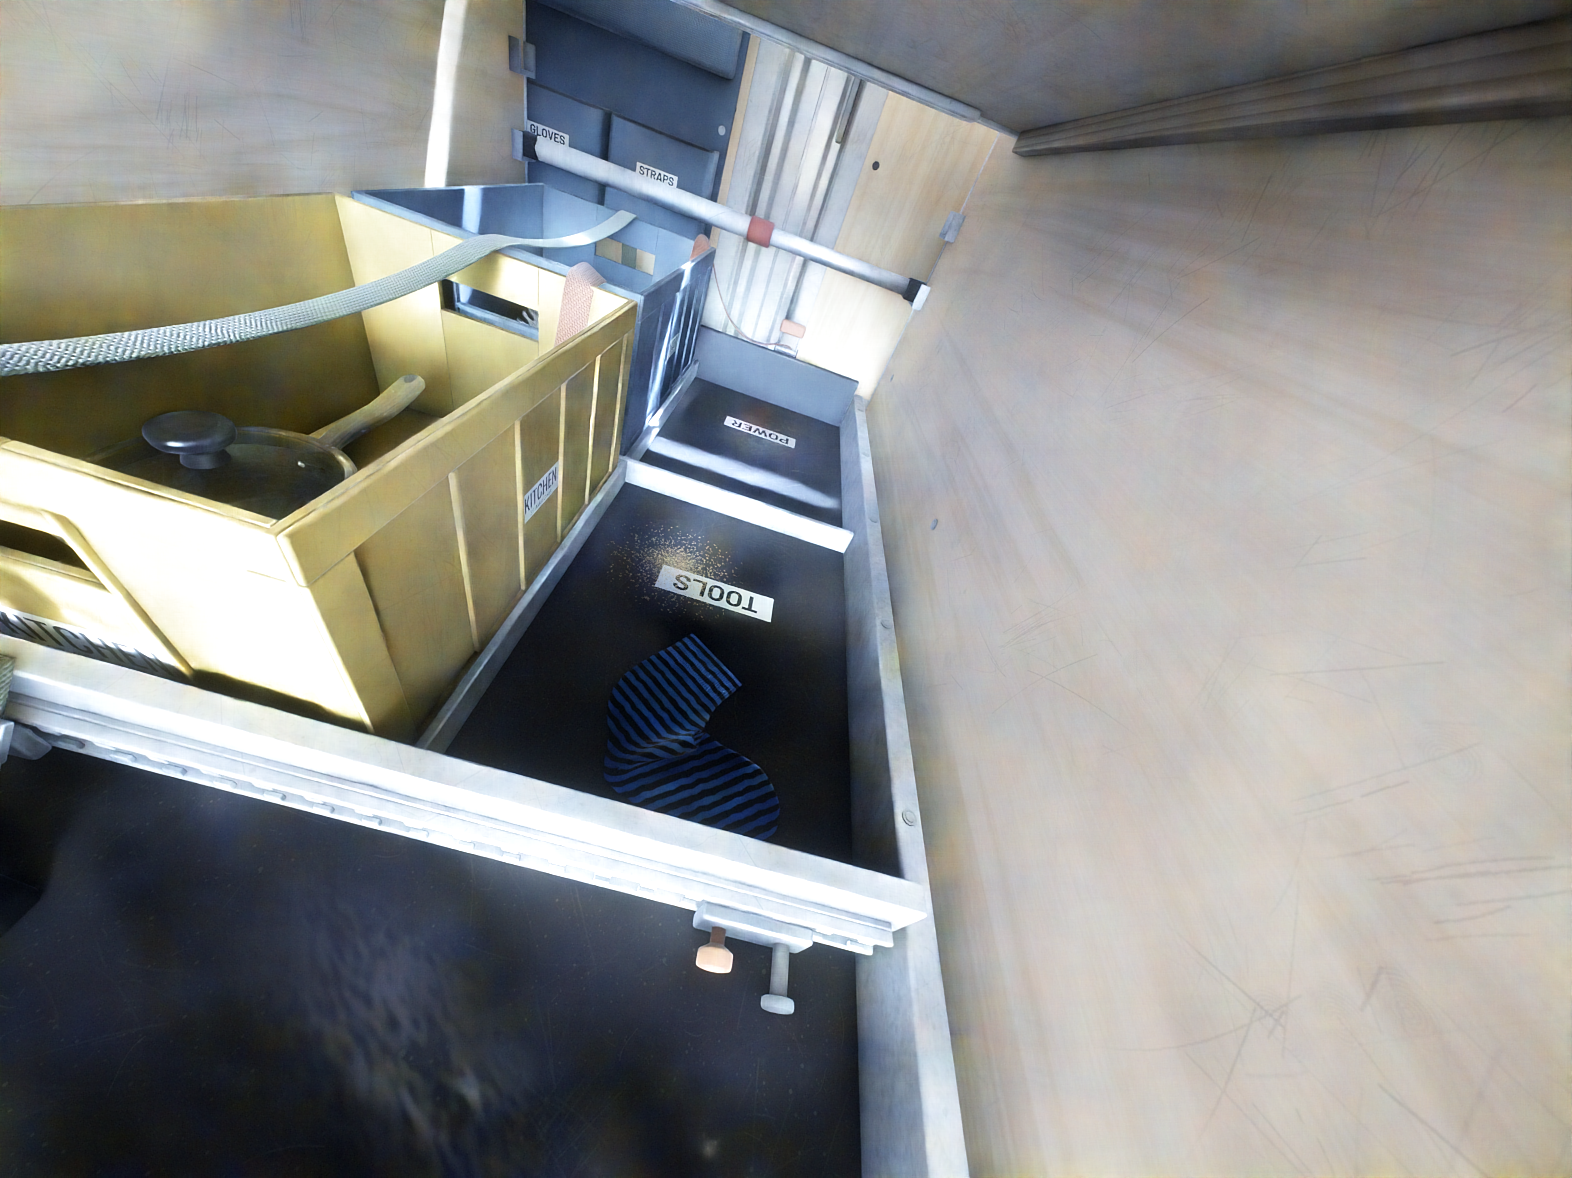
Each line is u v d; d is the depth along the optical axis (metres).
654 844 0.245
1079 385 0.337
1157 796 0.203
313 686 0.233
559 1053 0.245
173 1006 0.222
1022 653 0.309
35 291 0.285
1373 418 0.172
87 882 0.241
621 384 0.502
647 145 0.765
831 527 0.620
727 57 0.690
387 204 0.467
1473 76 0.160
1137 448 0.270
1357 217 0.197
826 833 0.365
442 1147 0.215
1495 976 0.116
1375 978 0.133
